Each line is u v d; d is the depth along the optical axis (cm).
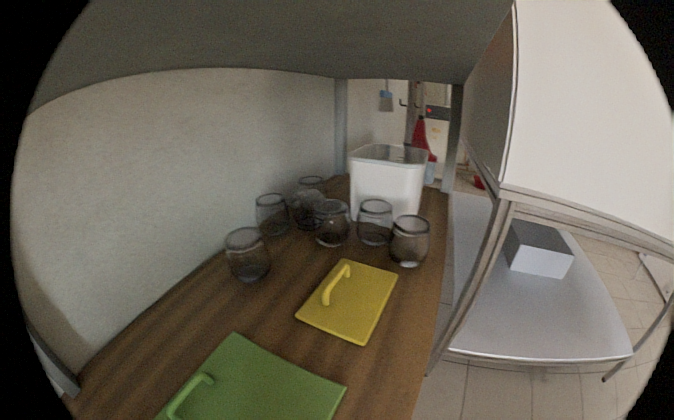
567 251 66.8
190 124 31.4
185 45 15.7
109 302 20.5
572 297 59.6
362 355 25.5
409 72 48.6
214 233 42.6
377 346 26.7
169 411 12.4
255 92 43.3
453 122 62.6
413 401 19.5
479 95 49.0
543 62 18.6
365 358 25.1
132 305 24.9
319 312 30.9
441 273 39.2
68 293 13.1
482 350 50.1
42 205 8.9
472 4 9.8
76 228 15.1
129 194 23.6
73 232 14.7
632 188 17.3
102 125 16.3
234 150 43.1
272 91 48.0
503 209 32.9
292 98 55.7
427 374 62.7
